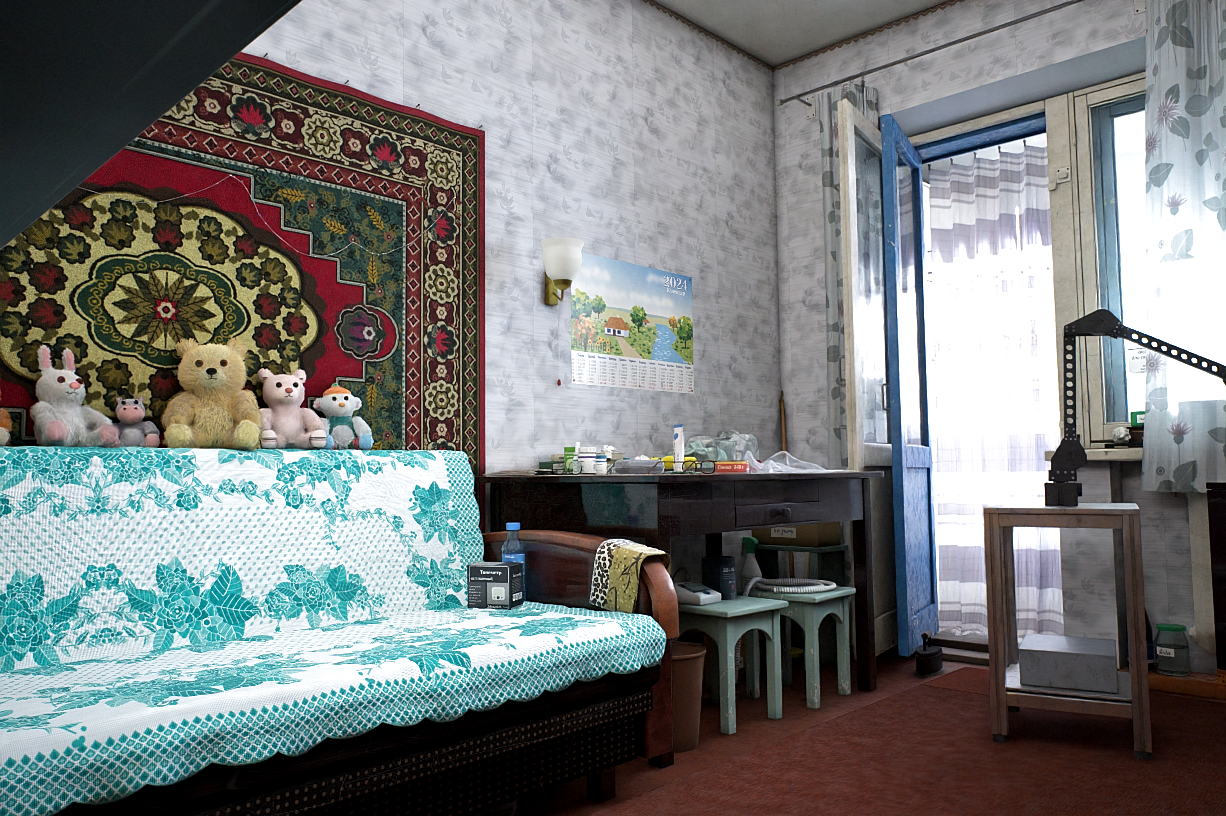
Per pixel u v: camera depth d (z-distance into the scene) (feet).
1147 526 10.805
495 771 6.056
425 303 9.253
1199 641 10.104
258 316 7.971
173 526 6.538
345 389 8.319
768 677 9.268
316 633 6.502
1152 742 8.242
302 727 4.769
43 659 5.714
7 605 5.693
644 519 7.985
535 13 10.639
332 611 7.186
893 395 11.465
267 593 6.875
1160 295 10.071
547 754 6.392
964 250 13.245
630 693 6.745
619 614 7.082
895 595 12.171
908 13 12.656
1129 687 8.285
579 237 10.954
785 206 14.001
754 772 7.549
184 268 7.540
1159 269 10.097
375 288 8.830
